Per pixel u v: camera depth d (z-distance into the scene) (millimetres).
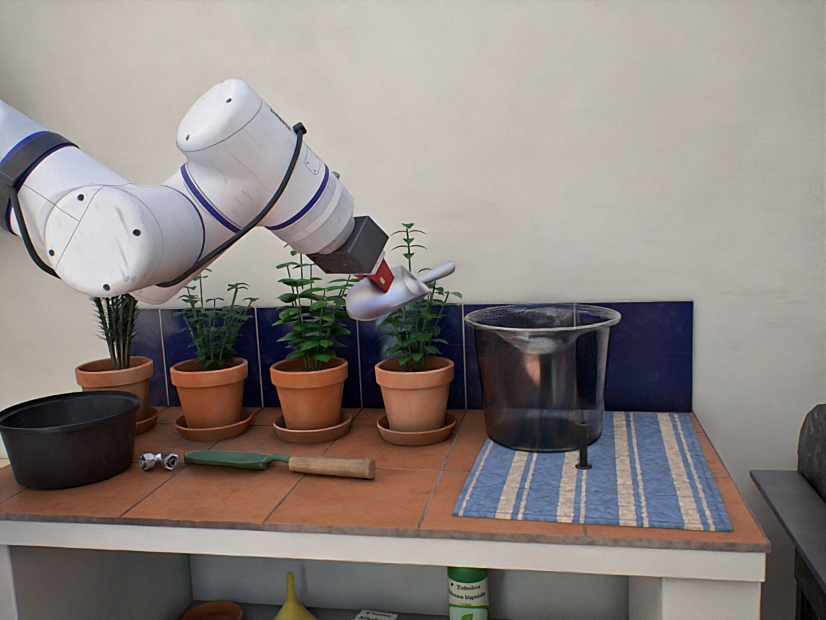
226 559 1600
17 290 1590
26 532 1060
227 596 1613
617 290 1366
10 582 1098
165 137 1477
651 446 1190
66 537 1049
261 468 1164
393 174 1407
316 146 1425
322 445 1276
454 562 950
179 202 769
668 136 1309
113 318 1381
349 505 1027
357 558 973
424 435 1242
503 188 1374
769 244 1307
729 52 1271
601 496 1010
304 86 1411
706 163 1305
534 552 928
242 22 1414
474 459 1179
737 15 1260
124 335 1396
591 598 1466
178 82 1455
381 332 1449
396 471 1143
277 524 982
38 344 1601
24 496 1111
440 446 1245
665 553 899
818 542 1012
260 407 1521
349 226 910
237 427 1335
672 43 1285
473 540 941
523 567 934
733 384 1354
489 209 1385
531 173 1361
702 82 1286
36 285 1580
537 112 1343
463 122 1369
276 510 1021
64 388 1606
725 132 1292
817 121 1263
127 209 669
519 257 1388
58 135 720
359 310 957
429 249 1416
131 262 674
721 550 883
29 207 684
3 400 1638
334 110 1408
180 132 806
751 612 907
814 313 1311
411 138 1390
